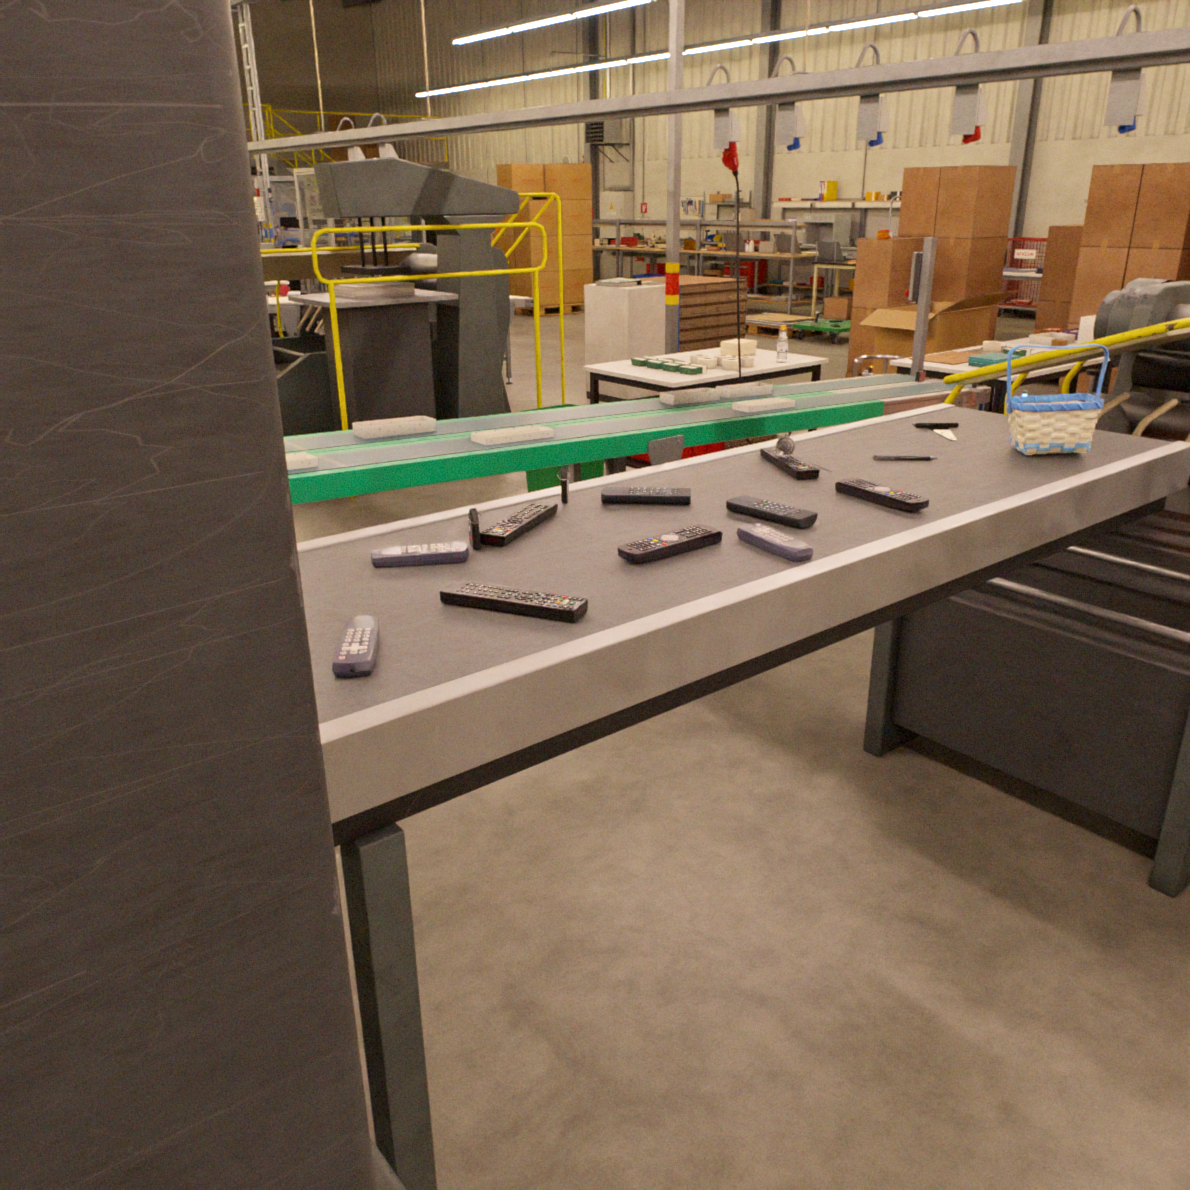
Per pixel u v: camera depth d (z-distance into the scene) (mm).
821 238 17605
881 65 3968
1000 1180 1902
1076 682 2766
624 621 1391
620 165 21461
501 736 1240
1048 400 2299
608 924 2583
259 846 539
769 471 2137
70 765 465
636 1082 2121
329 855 574
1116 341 2628
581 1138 1996
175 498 461
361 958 1266
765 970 2424
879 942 2510
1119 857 2820
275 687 519
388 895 1225
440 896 2693
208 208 436
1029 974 2402
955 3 13446
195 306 443
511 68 23525
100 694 465
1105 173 7902
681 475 2114
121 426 438
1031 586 3104
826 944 2505
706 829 2965
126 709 474
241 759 519
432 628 1375
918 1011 2297
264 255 6683
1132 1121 2019
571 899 2676
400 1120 1345
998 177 9016
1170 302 3722
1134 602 2974
